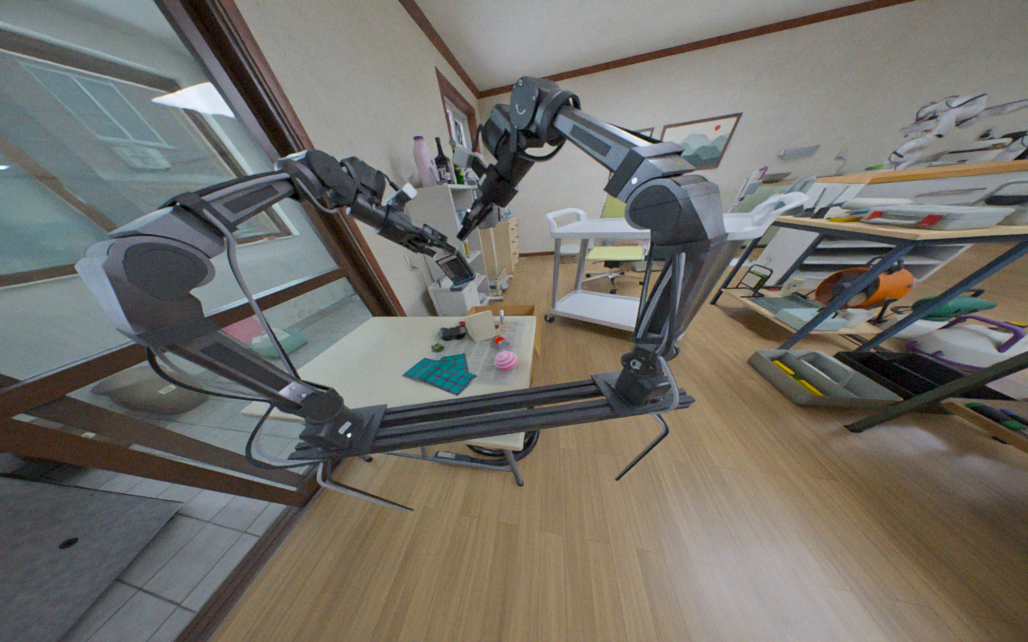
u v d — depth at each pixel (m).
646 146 0.245
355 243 1.063
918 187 1.371
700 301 1.136
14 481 0.626
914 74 2.104
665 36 2.004
